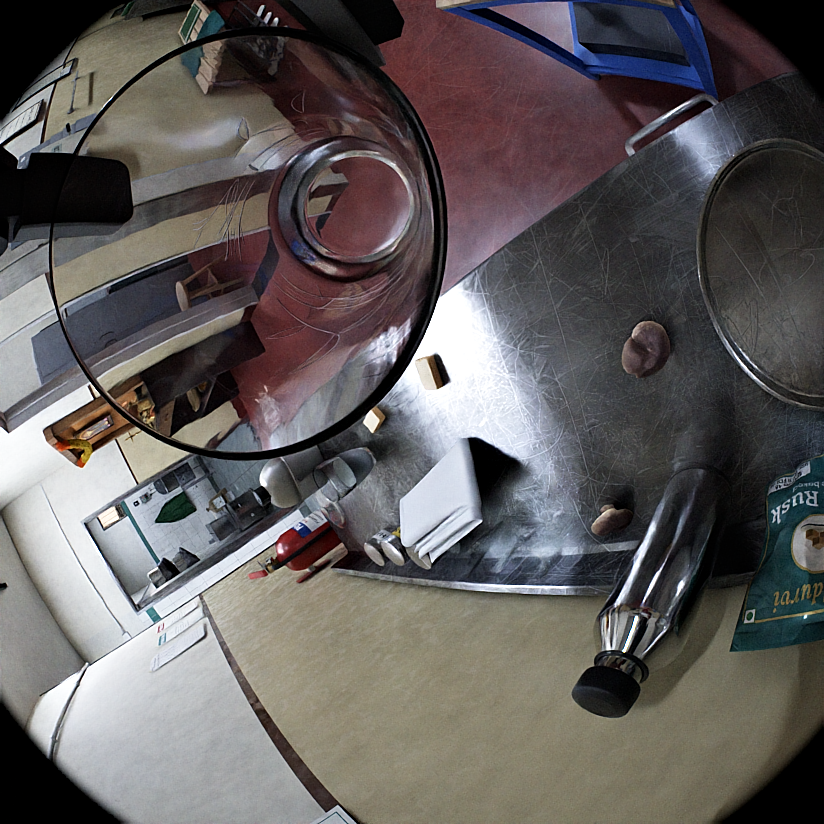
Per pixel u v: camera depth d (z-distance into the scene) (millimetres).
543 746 300
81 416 2142
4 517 2170
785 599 194
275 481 959
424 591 814
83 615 2438
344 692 572
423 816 257
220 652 990
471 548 782
